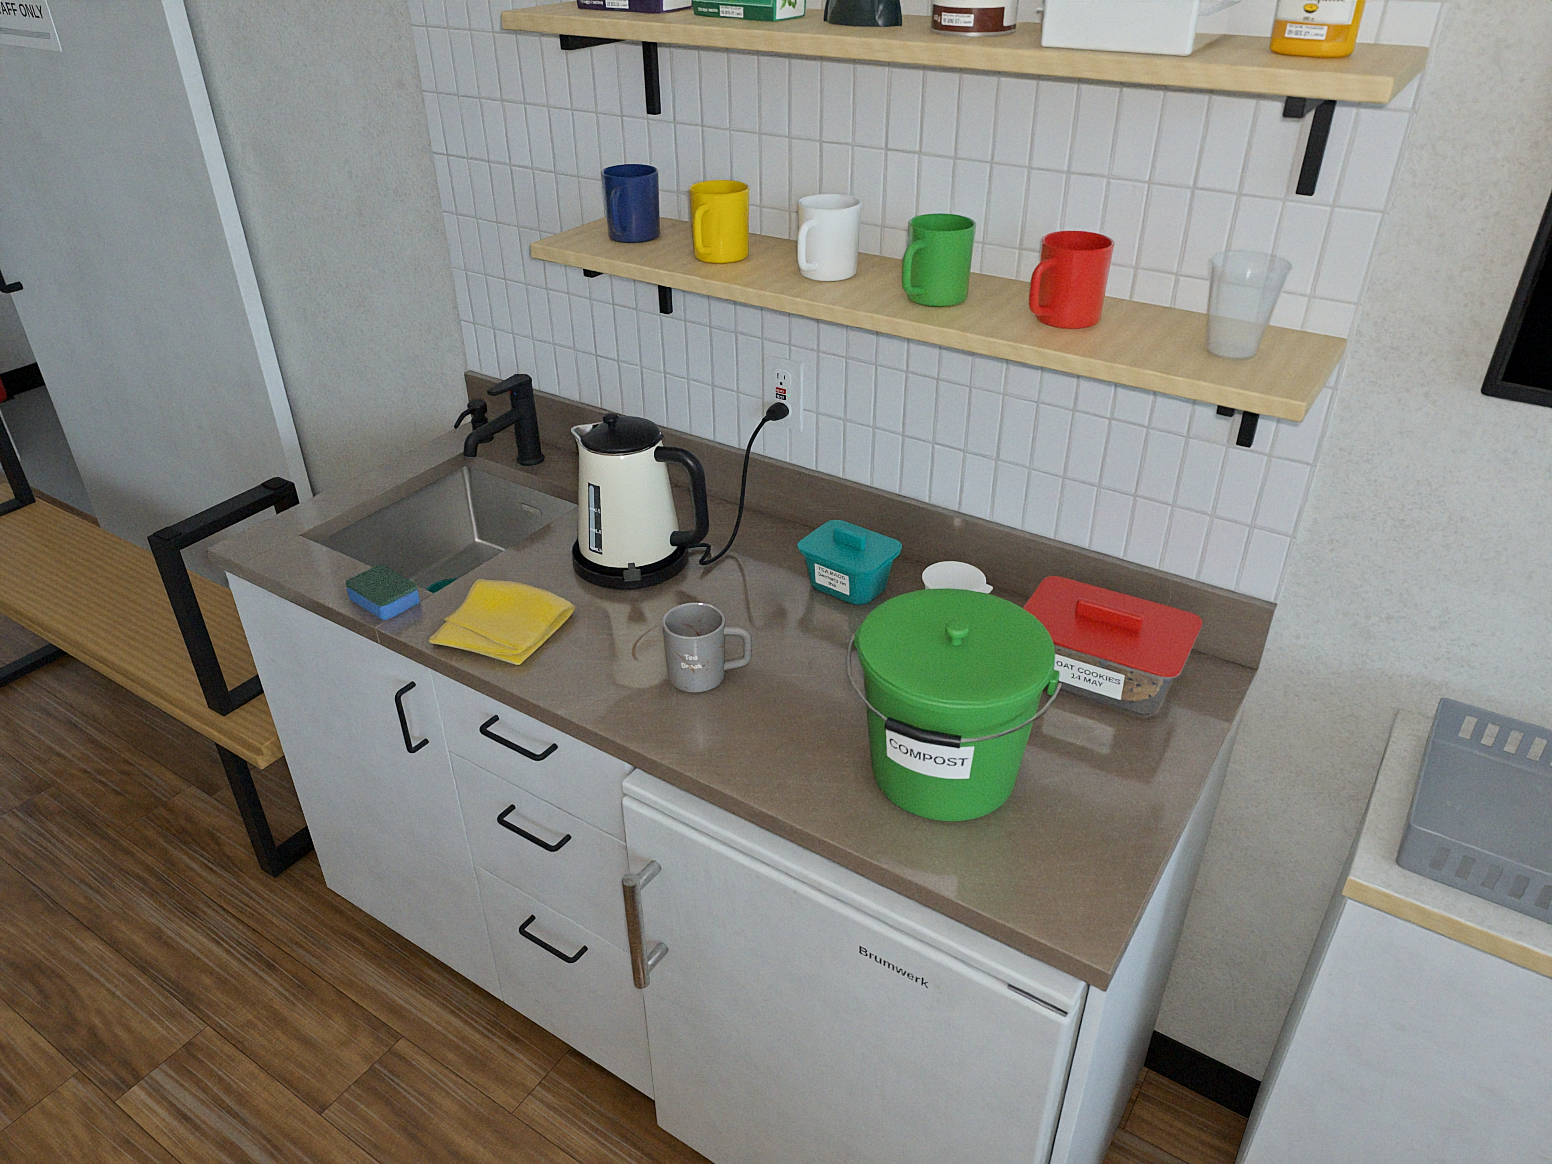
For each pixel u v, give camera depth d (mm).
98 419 3050
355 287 2247
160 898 2347
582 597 1665
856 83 1448
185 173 2287
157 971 2192
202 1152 1883
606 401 1981
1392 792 1302
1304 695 1500
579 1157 1869
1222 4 1116
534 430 2007
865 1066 1392
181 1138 1904
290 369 2518
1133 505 1504
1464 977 1176
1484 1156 1267
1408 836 1179
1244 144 1230
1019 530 1620
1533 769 1321
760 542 1794
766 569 1725
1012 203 1406
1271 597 1454
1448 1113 1268
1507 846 1224
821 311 1385
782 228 1612
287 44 2030
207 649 2069
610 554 1665
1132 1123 1909
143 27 2143
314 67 2018
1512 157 1109
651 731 1407
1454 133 1127
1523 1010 1156
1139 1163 1850
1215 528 1453
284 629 1805
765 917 1364
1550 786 1302
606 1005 1779
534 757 1481
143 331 2687
